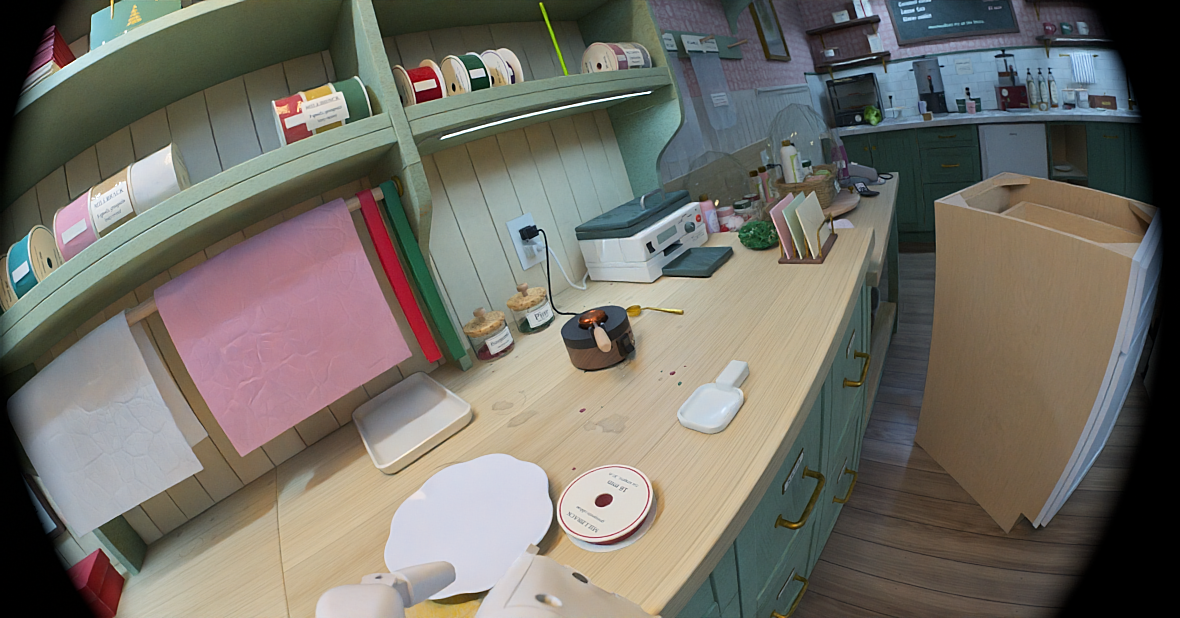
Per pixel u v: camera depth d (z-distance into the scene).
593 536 0.280
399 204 0.529
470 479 0.401
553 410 0.508
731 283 0.690
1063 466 0.364
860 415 0.827
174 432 0.310
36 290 0.152
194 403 0.444
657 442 0.391
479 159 0.802
